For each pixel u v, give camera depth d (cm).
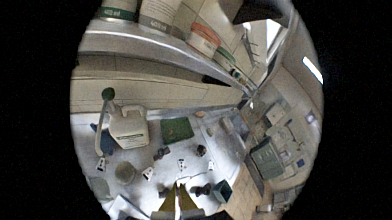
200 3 15.5
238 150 64.6
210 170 38.5
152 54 6.5
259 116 218.8
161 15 7.2
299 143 96.1
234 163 51.7
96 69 10.8
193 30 12.2
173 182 26.6
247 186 120.3
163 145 35.8
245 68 58.5
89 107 13.6
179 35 19.9
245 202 90.4
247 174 145.8
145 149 29.3
